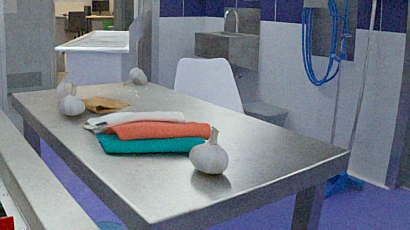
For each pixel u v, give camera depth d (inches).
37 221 18.40
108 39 125.75
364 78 86.87
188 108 36.98
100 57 96.11
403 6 79.56
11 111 162.48
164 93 43.11
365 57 86.93
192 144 25.93
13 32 185.40
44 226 17.48
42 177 22.63
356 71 92.87
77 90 44.95
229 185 21.06
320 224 73.01
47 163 109.90
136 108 37.28
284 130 29.79
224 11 137.74
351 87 94.50
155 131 26.51
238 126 31.26
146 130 26.54
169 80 145.45
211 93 91.57
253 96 128.44
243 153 25.57
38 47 191.75
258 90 126.18
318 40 103.20
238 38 119.78
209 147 22.41
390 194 81.34
